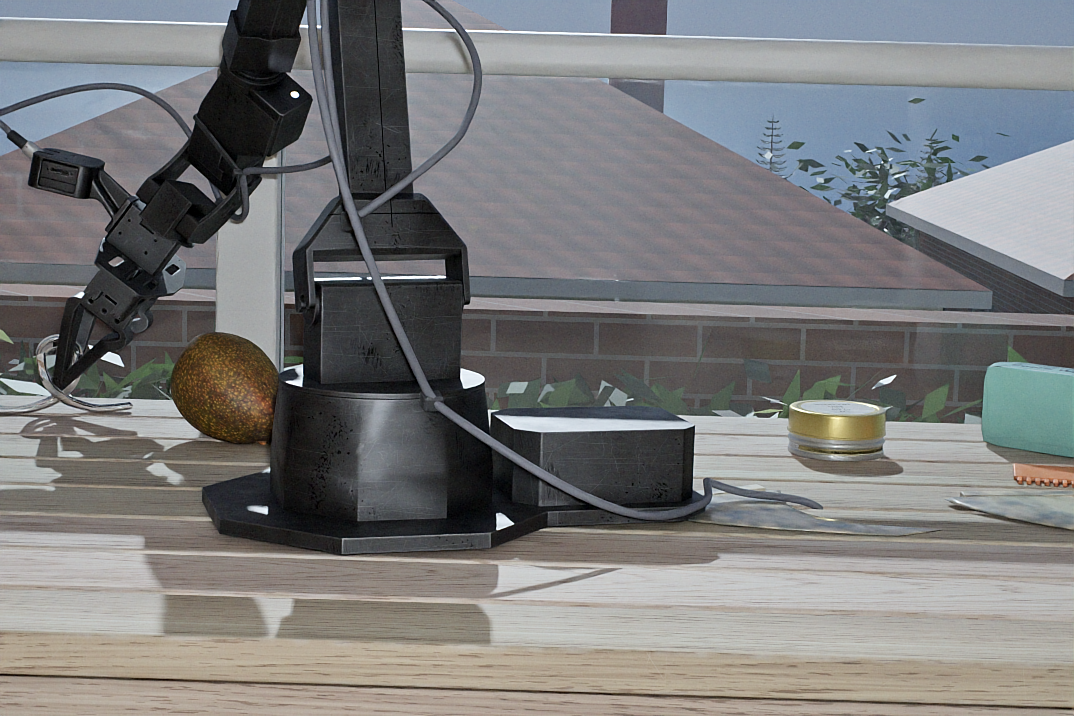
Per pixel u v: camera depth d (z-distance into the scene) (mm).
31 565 1081
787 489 1331
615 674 956
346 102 1186
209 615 994
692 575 1098
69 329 1486
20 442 1418
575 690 958
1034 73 1586
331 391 1145
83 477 1308
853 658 954
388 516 1148
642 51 1589
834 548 1170
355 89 1189
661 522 1224
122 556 1105
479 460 1185
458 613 1010
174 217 1467
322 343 1165
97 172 1496
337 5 1190
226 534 1142
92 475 1315
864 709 1005
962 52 1586
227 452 1403
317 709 1010
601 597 1048
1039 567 1138
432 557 1123
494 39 1591
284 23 1379
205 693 1009
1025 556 1163
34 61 1608
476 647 956
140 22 1600
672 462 1215
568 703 1007
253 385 1412
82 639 958
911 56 1586
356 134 1186
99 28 1595
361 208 1172
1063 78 1587
